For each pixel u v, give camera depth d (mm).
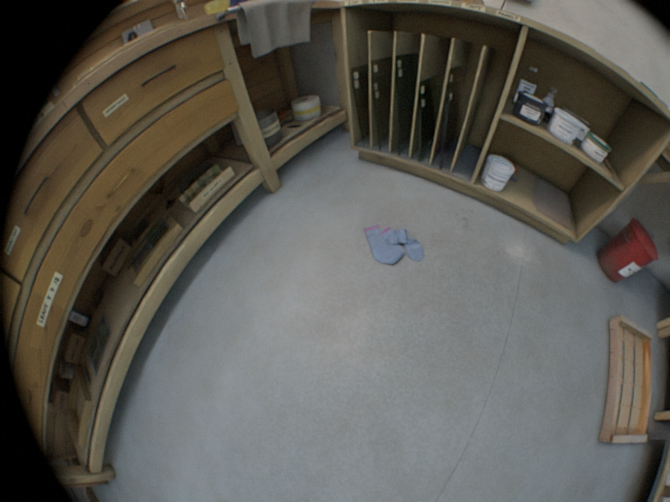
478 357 656
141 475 304
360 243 851
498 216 946
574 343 660
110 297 506
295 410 571
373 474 486
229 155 909
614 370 554
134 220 654
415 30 614
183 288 744
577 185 857
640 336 628
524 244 875
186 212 711
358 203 953
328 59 912
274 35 378
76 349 324
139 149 304
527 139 870
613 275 764
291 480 458
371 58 584
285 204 956
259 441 510
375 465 501
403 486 466
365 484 469
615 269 738
